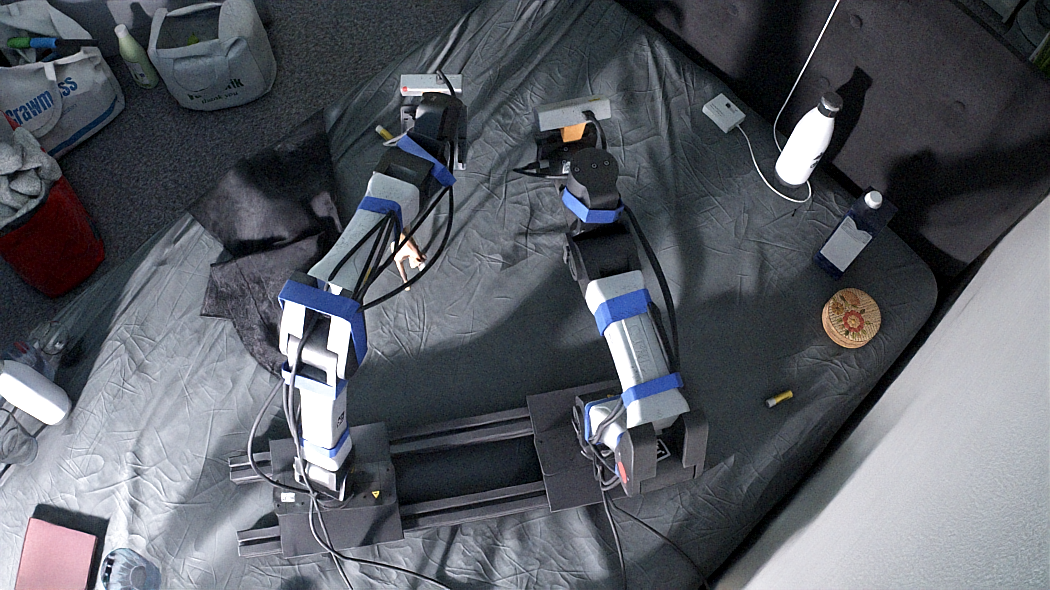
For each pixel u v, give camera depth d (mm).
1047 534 406
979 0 2721
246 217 1482
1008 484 530
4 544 1226
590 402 1163
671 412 880
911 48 1248
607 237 969
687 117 1622
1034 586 371
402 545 1273
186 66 2174
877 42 1301
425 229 1499
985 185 1305
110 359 1375
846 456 1268
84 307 1415
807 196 1557
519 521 1296
